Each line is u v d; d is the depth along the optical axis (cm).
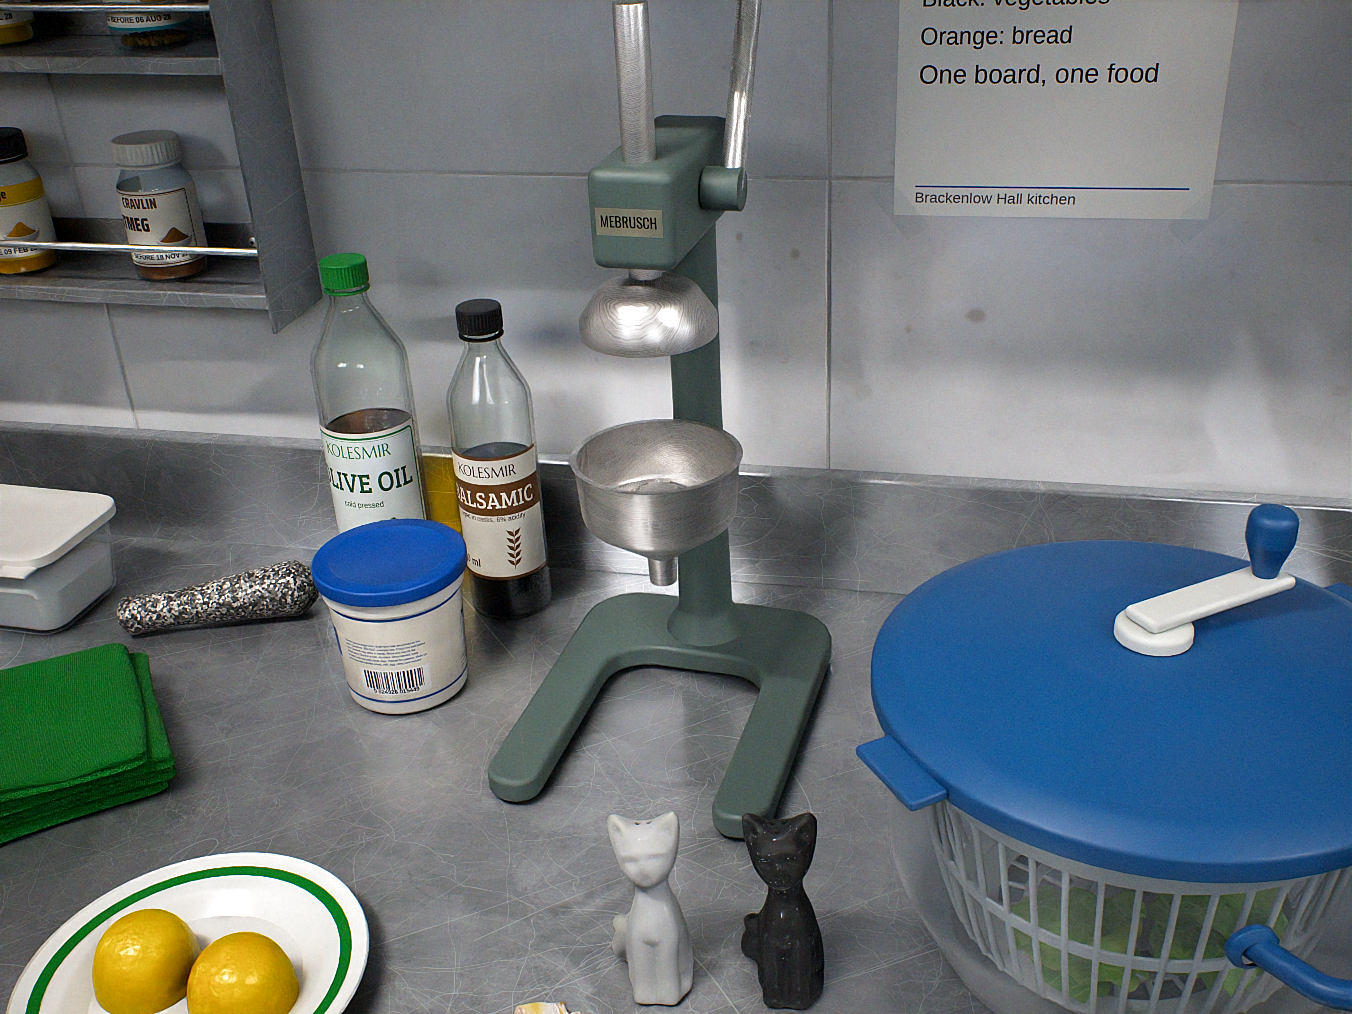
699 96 101.7
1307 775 64.8
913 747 69.4
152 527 128.2
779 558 115.6
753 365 110.5
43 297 111.8
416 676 101.6
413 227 111.3
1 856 92.1
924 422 109.6
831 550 114.2
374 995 80.3
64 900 88.2
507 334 113.9
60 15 108.9
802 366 109.7
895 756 69.6
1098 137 97.1
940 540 111.6
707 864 88.2
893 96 98.8
